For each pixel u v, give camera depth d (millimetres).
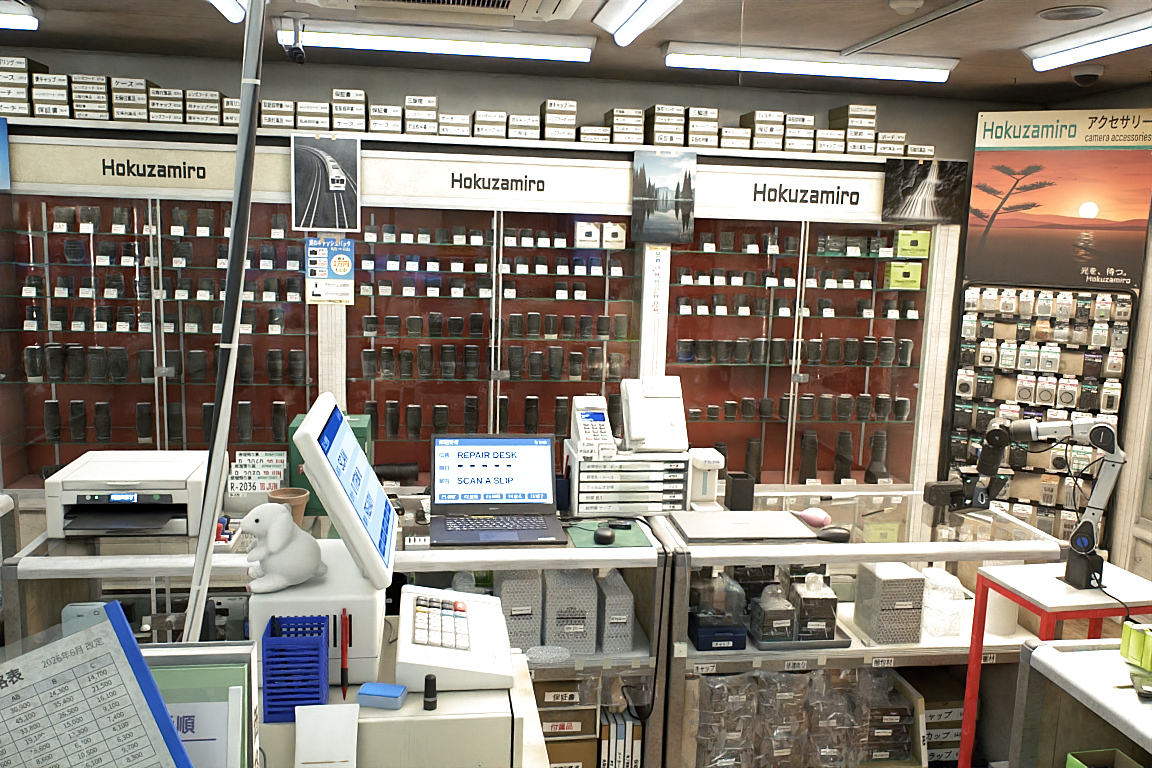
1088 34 3412
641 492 3006
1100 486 2540
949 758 3213
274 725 1457
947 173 4735
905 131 5175
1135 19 3178
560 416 4771
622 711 2829
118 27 3956
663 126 4533
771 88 5025
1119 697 1875
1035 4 3086
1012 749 2167
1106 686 1920
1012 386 4805
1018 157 4662
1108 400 4506
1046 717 2160
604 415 3041
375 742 1483
